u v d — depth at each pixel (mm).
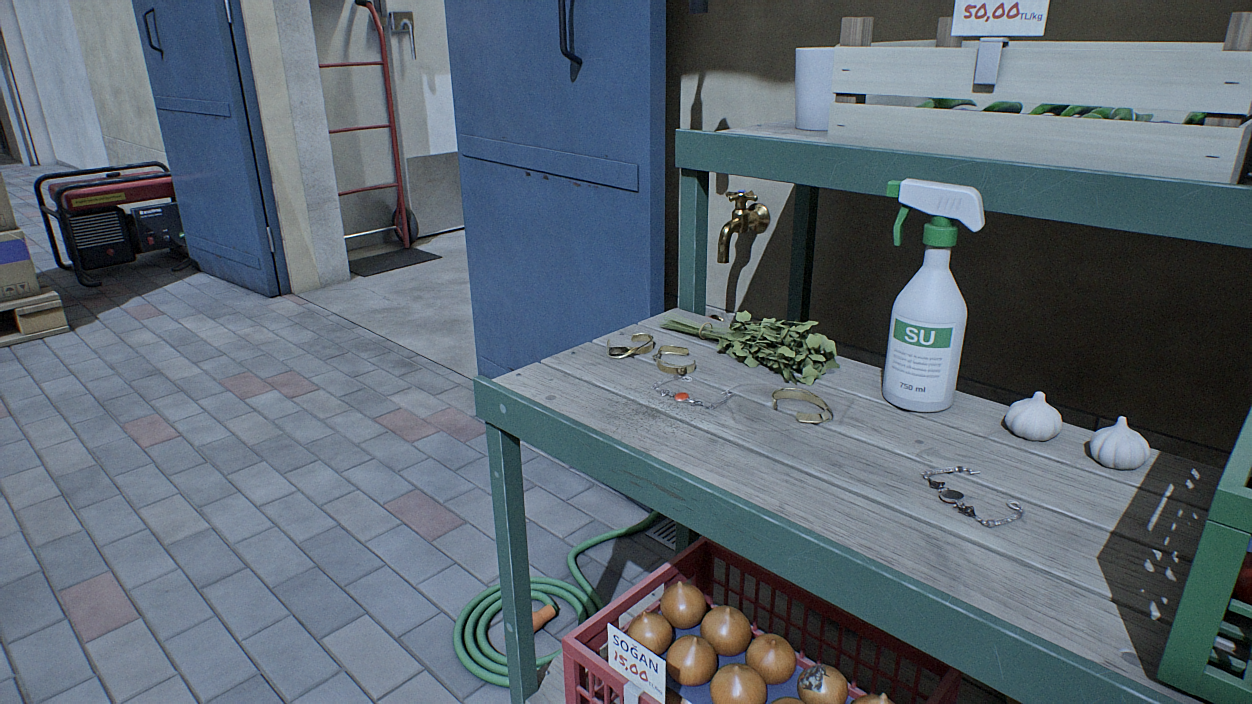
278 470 1939
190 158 3249
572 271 1718
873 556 619
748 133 1105
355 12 3556
